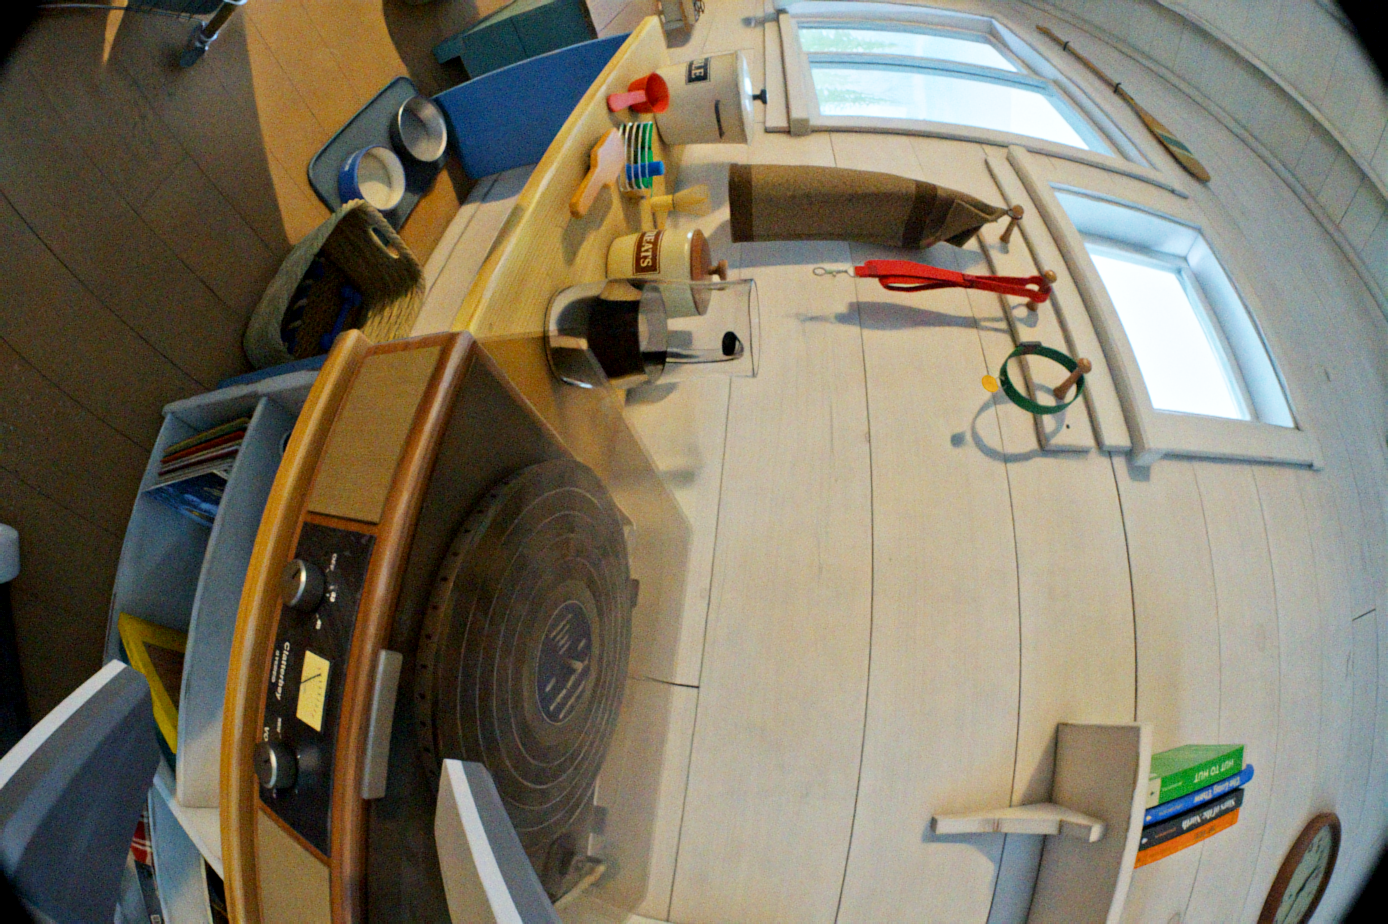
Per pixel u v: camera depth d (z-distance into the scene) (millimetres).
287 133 545
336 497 219
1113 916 176
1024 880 331
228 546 281
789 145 950
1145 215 690
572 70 837
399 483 215
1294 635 288
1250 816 205
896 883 377
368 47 647
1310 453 361
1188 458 479
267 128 497
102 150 189
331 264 737
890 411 626
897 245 727
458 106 908
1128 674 401
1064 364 534
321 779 153
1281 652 293
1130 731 269
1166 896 223
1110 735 299
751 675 524
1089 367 482
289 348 646
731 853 436
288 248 631
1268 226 593
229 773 154
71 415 253
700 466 650
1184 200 691
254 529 311
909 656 493
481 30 809
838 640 520
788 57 1114
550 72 840
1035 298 588
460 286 953
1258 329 500
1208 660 357
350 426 240
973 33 1469
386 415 235
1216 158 753
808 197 689
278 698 175
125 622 290
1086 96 952
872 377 653
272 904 119
